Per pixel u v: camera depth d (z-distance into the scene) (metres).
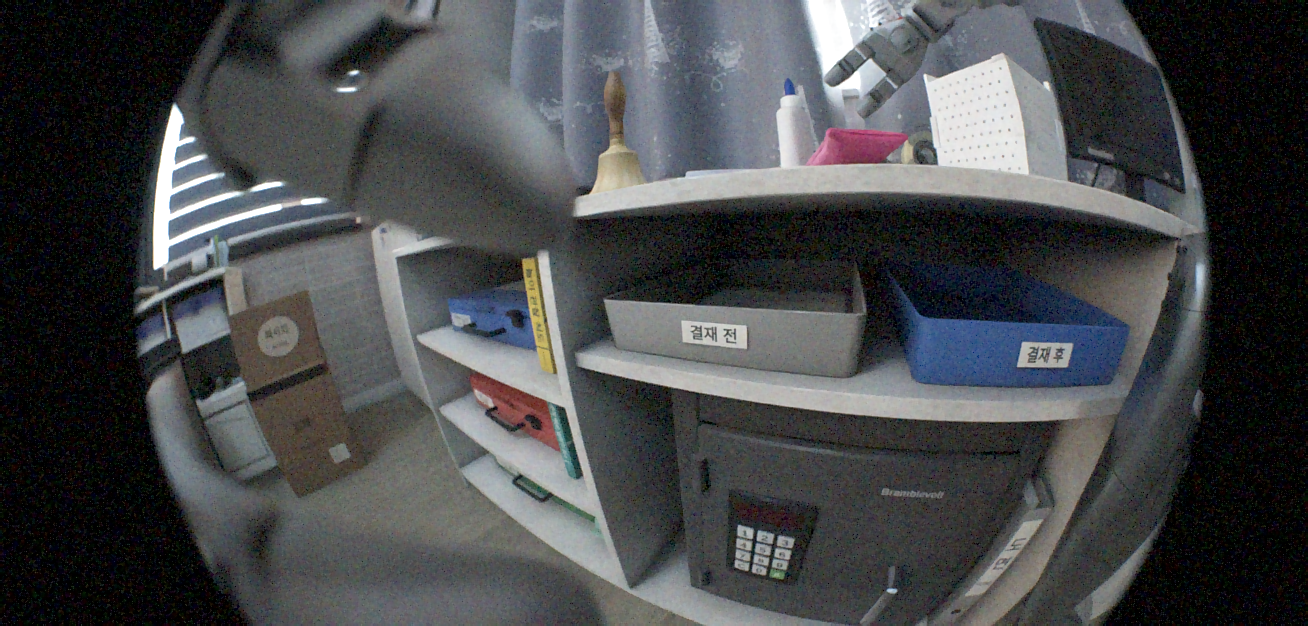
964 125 0.175
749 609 0.383
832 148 0.225
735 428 0.337
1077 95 0.126
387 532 0.515
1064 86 0.139
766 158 0.569
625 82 0.733
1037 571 0.108
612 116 0.331
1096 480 0.058
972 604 0.185
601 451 0.389
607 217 0.356
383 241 0.951
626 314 0.322
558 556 0.578
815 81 0.460
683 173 0.628
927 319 0.191
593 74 0.694
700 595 0.425
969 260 0.484
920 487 0.220
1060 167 0.127
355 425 0.986
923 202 0.215
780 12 0.429
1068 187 0.089
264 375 0.441
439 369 0.732
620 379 0.422
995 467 0.176
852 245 0.609
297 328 0.578
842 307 0.408
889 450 0.255
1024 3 0.189
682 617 0.430
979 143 0.166
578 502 0.444
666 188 0.230
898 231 0.553
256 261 0.614
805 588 0.311
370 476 0.710
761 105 0.542
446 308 0.753
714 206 0.302
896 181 0.155
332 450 0.641
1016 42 0.219
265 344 0.456
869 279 0.600
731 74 0.618
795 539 0.292
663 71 0.572
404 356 1.162
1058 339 0.129
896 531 0.237
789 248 0.677
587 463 0.369
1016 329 0.152
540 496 0.688
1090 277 0.158
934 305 0.375
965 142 0.180
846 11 0.443
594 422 0.378
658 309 0.301
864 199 0.219
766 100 0.518
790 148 0.321
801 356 0.248
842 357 0.231
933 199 0.175
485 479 0.729
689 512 0.387
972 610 0.189
